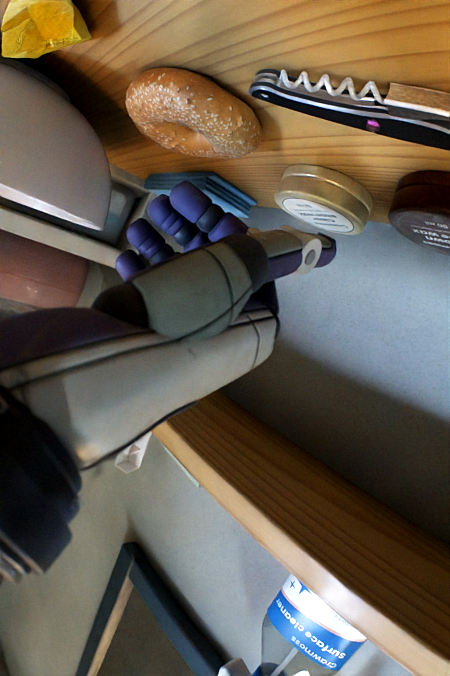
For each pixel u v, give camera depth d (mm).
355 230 261
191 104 167
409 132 131
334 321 321
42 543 60
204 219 155
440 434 232
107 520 517
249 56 140
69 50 174
